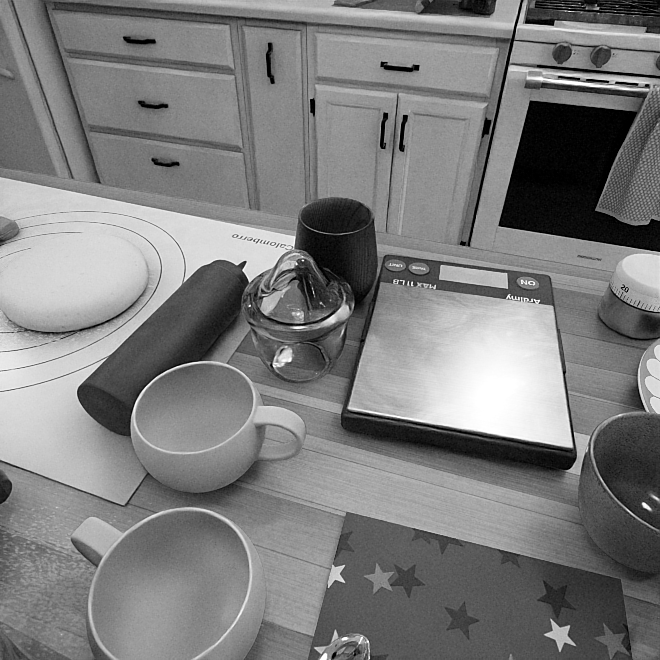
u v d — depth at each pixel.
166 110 1.889
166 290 0.535
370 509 0.358
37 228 0.623
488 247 1.792
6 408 0.419
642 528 0.278
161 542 0.311
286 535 0.344
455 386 0.405
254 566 0.270
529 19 1.394
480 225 1.749
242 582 0.308
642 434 0.342
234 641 0.248
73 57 1.884
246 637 0.255
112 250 0.536
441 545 0.334
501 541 0.341
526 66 1.442
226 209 0.665
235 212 0.659
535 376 0.413
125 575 0.298
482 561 0.327
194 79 1.781
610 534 0.304
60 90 1.960
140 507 0.358
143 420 0.368
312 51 1.618
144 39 1.744
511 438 0.370
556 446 0.365
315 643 0.292
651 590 0.319
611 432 0.338
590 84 1.346
